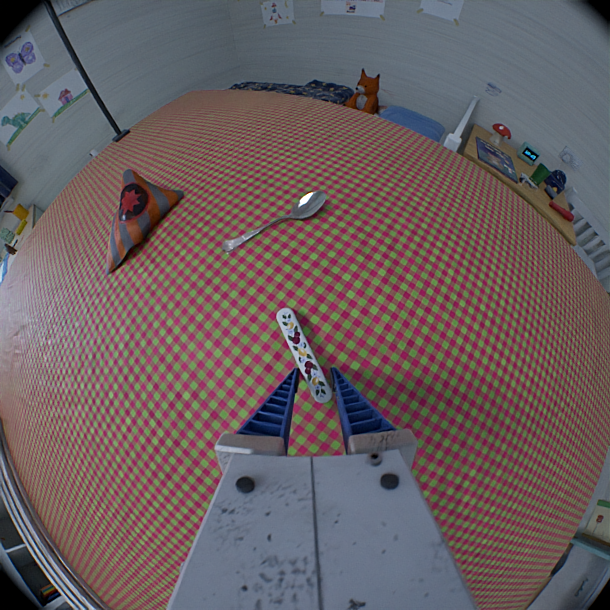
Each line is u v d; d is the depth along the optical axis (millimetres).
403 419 176
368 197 262
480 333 201
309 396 185
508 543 104
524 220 265
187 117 392
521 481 137
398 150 307
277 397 128
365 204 258
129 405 175
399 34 555
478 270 228
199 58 852
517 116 578
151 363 192
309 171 280
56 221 294
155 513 133
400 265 228
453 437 167
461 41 423
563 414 158
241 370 192
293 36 786
